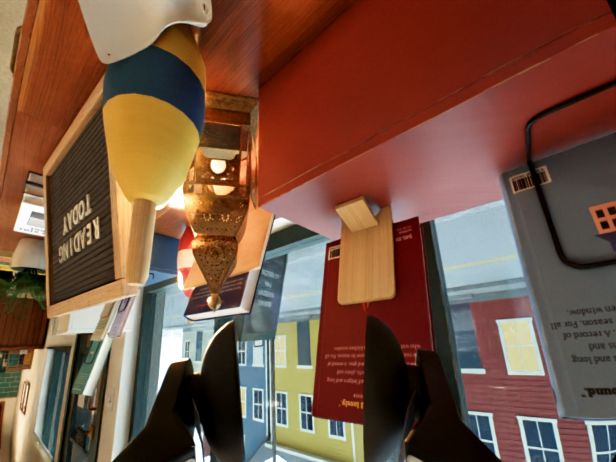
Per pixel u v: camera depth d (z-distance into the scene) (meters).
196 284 0.704
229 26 0.357
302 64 0.387
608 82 0.215
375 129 0.285
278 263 2.472
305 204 0.397
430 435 0.055
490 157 0.309
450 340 0.627
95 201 0.431
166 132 0.279
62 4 0.318
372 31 0.311
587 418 0.223
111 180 0.376
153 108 0.271
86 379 1.208
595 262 0.240
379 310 0.358
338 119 0.322
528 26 0.207
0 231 0.920
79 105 0.457
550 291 0.257
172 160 0.286
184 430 0.059
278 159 0.385
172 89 0.284
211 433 0.074
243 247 0.634
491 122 0.255
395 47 0.286
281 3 0.335
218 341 0.083
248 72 0.422
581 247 0.254
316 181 0.339
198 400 0.081
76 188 0.489
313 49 0.377
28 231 0.745
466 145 0.286
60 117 0.478
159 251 1.015
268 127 0.416
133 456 0.053
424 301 0.327
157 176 0.278
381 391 0.071
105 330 1.025
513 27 0.214
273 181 0.384
